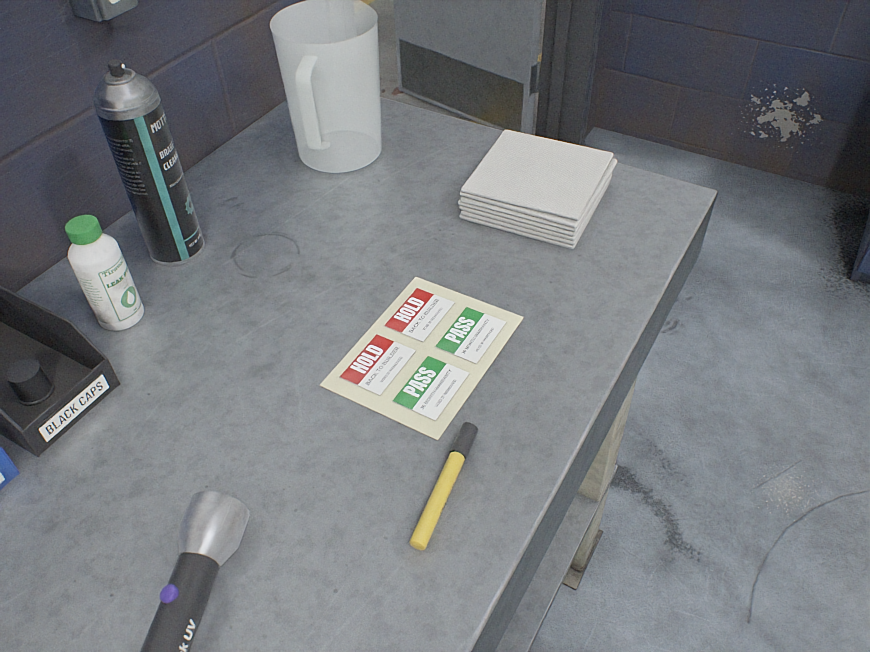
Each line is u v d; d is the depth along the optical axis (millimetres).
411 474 698
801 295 2147
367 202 999
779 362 1971
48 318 765
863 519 1646
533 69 2553
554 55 2498
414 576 628
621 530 1642
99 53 887
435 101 2920
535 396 760
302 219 977
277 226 967
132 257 931
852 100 2299
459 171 1045
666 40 2475
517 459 707
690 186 1006
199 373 793
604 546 1616
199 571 596
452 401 757
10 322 834
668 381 1935
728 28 2352
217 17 1026
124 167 821
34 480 704
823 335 2035
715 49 2412
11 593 626
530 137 1012
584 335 818
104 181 957
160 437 735
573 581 1556
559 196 916
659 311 893
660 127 2679
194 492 690
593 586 1554
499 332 823
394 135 1115
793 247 2296
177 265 918
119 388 781
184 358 809
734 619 1498
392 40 3368
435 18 2685
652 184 1012
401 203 996
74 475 707
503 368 787
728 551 1601
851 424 1826
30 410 758
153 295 881
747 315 2096
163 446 728
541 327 828
